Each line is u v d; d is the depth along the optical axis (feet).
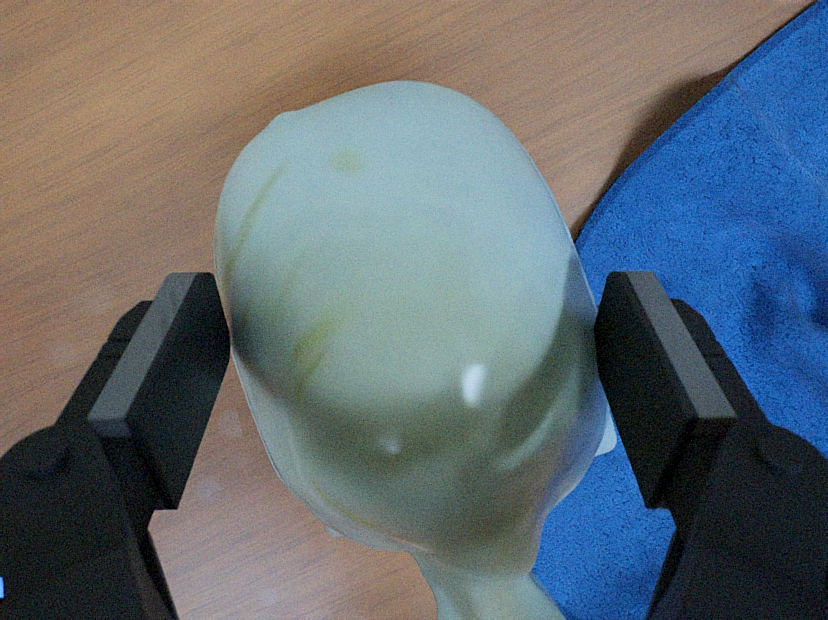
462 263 0.312
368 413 0.310
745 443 0.241
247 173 0.369
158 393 0.280
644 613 0.716
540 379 0.325
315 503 0.373
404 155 0.338
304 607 0.807
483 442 0.310
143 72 0.755
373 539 0.402
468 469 0.313
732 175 0.658
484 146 0.355
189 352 0.319
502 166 0.355
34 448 0.235
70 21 0.755
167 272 0.777
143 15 0.748
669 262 0.720
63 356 0.798
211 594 0.815
